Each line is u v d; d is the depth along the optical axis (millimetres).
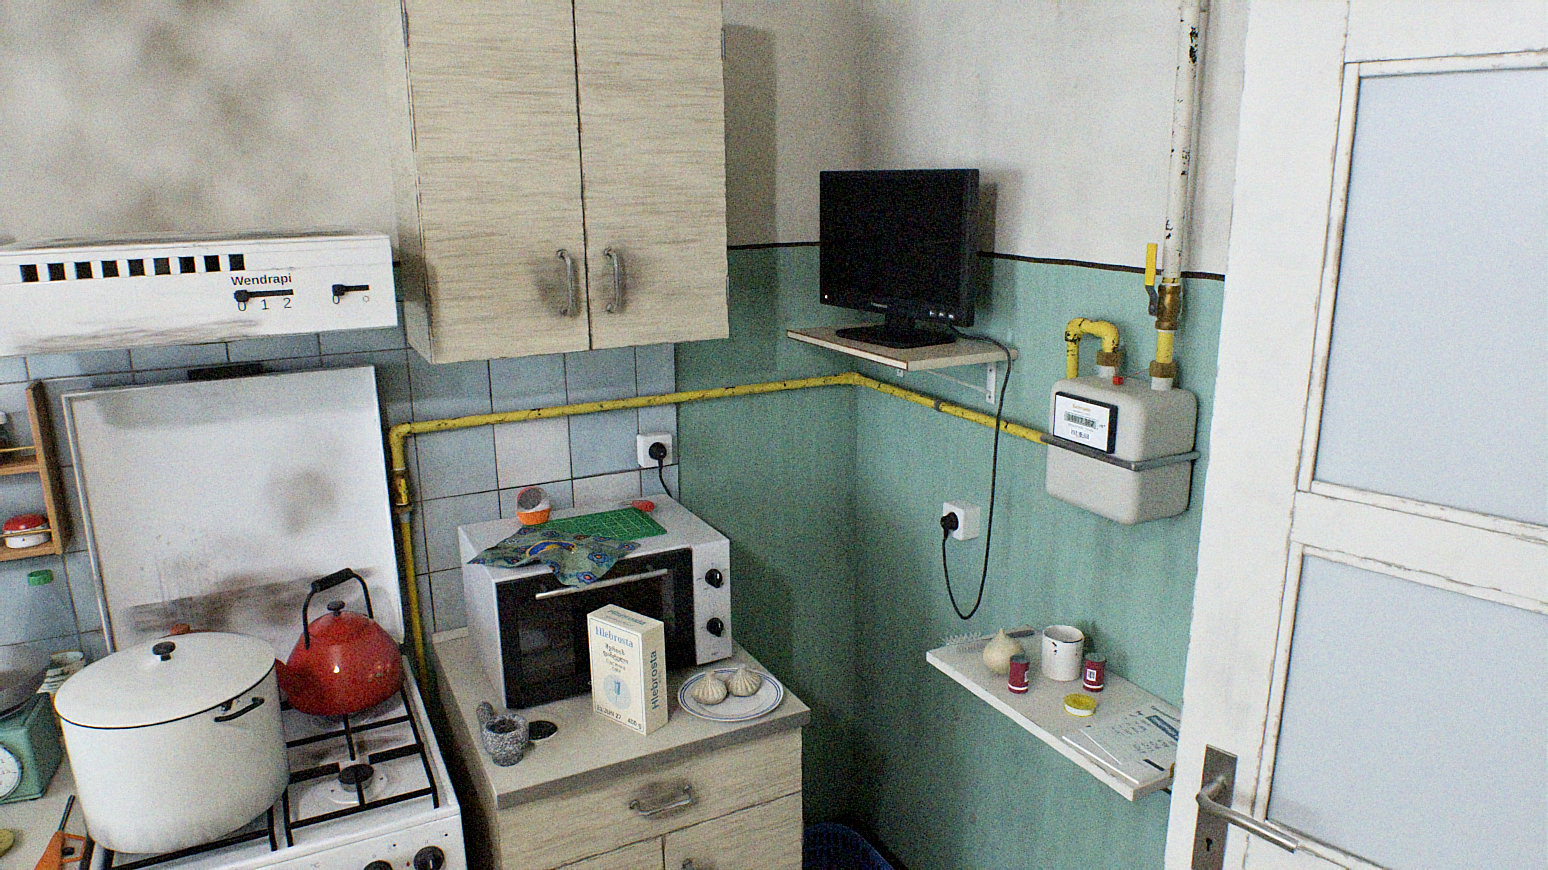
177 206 1675
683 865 1748
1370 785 1124
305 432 1830
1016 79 1783
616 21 1657
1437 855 1081
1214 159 1437
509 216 1645
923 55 2013
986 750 2109
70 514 1687
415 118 1546
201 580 1791
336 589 1905
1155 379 1506
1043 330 1803
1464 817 1054
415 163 1572
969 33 1880
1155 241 1552
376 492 1908
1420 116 977
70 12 1547
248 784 1387
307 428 1830
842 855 2672
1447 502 1019
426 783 1582
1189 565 1569
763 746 1777
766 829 1821
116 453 1693
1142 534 1650
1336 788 1154
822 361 2337
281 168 1737
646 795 1684
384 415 1898
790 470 2360
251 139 1705
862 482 2430
